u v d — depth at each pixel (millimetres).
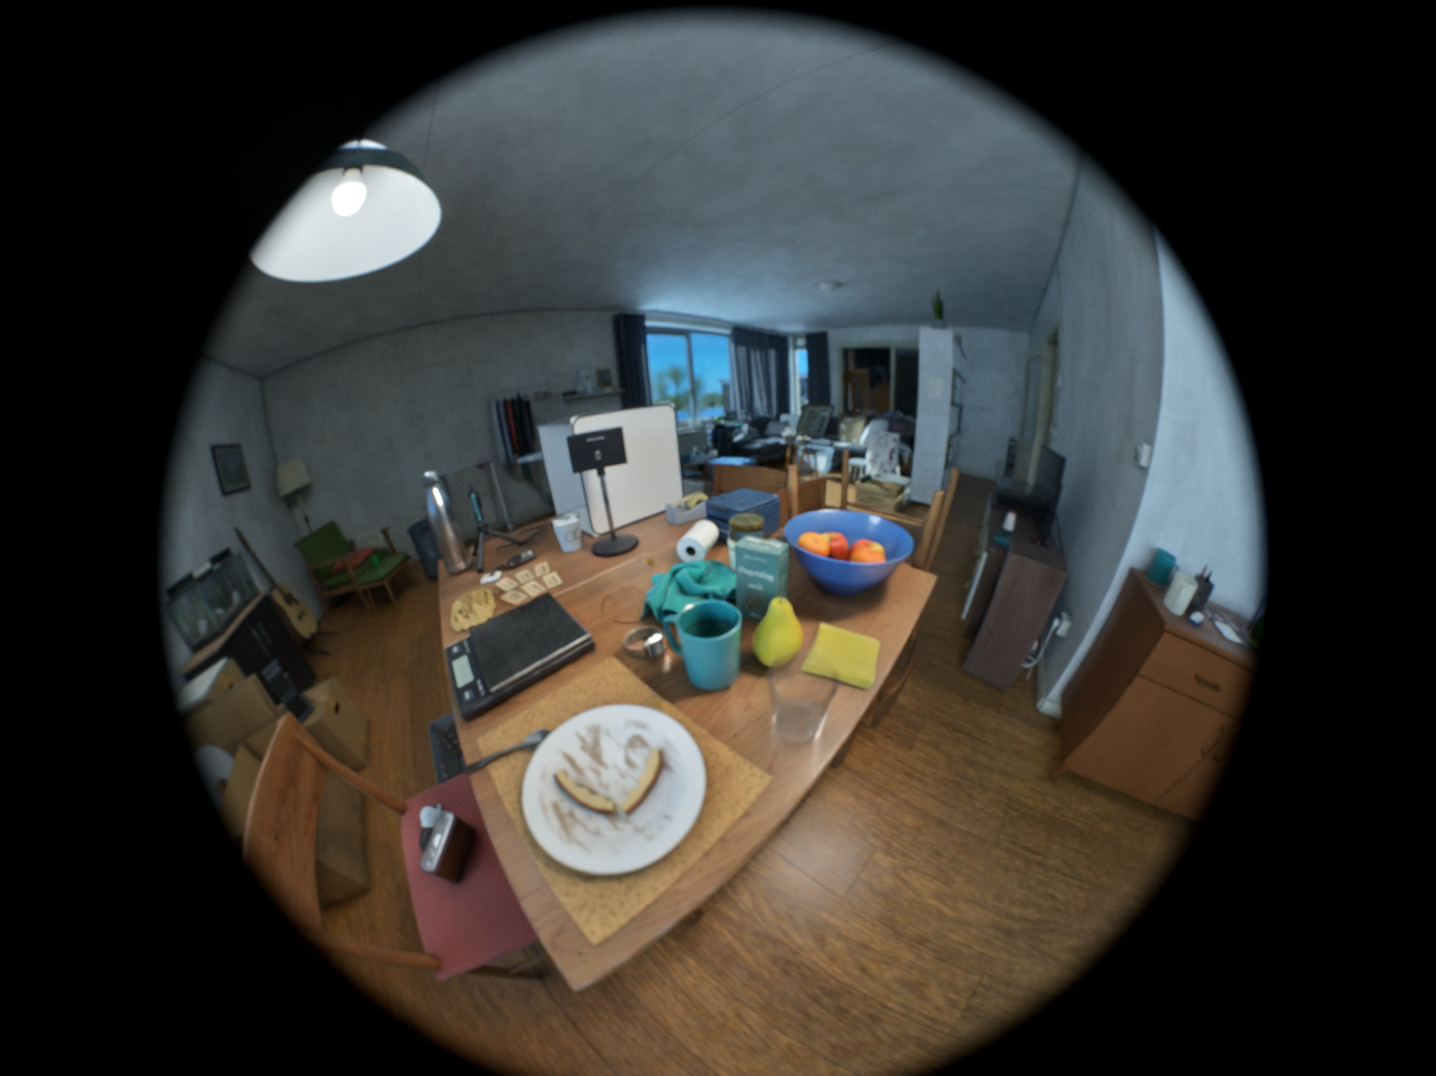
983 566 1200
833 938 461
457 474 3013
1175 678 273
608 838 234
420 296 1586
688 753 311
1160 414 326
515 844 221
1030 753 760
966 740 908
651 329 4320
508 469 3448
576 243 1712
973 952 294
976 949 298
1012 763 759
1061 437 1477
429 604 2039
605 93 408
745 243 2058
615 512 951
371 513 2372
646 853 215
